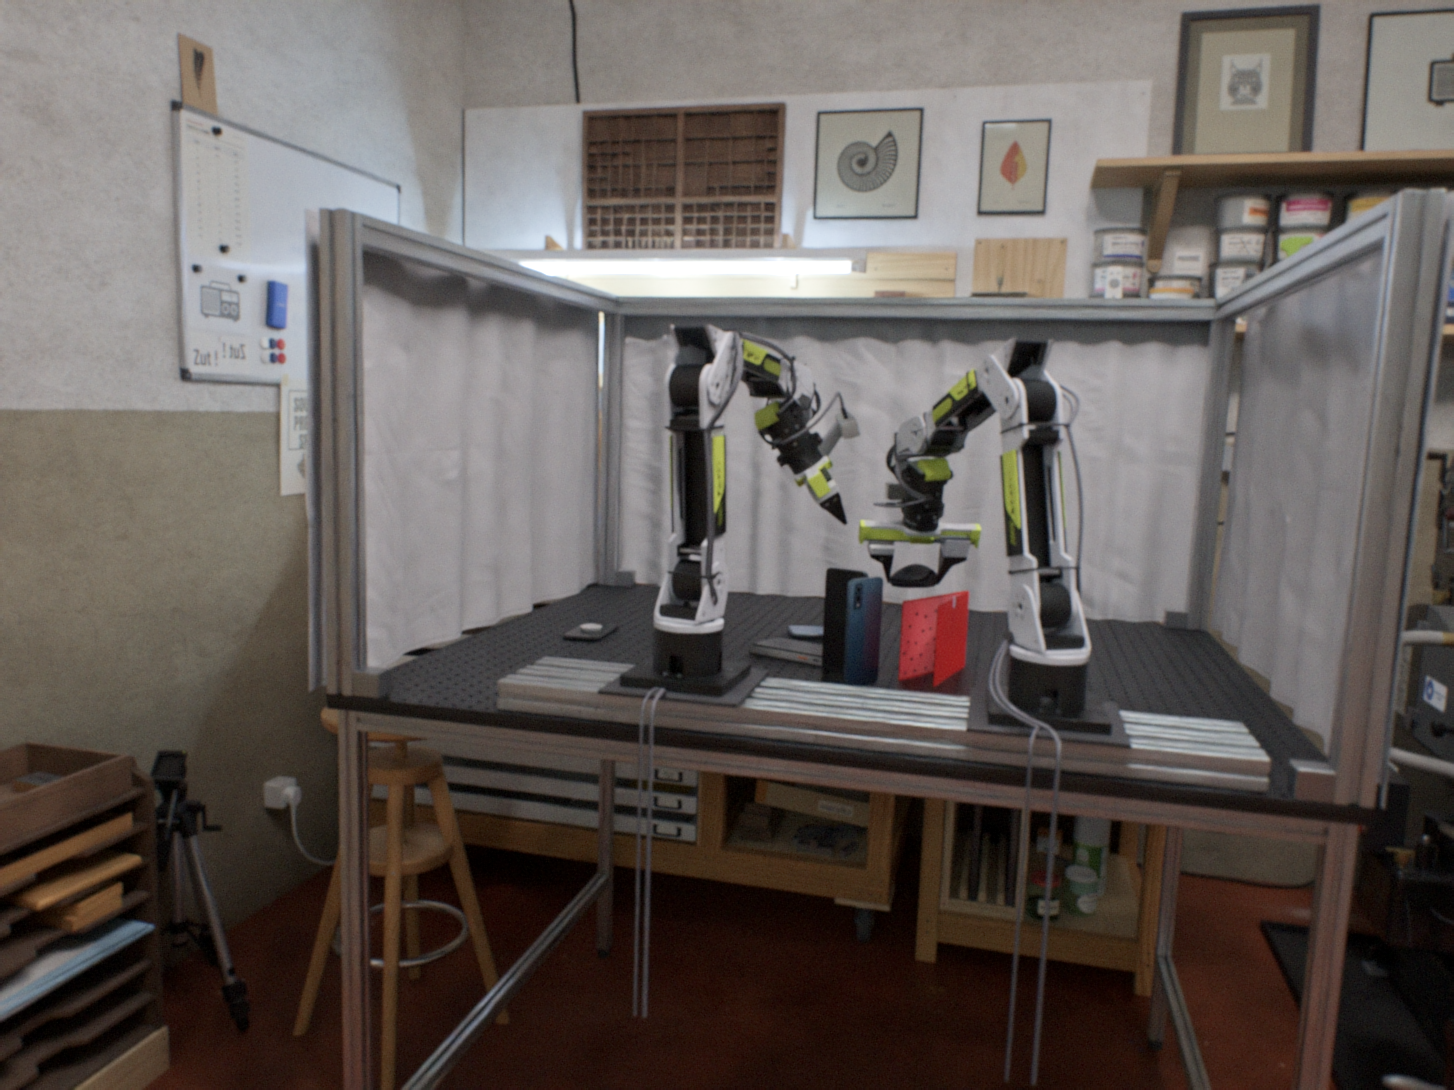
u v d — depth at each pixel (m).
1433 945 1.911
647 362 2.490
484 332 1.940
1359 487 1.185
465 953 2.632
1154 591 2.276
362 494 1.497
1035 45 3.091
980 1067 2.237
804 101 3.257
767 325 2.396
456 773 2.912
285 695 2.866
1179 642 2.068
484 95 3.539
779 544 2.456
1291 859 3.177
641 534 2.547
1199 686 1.723
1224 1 2.955
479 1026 1.964
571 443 2.331
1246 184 2.968
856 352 2.351
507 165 3.526
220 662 2.619
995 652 1.926
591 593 2.397
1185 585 2.237
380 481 1.626
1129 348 2.220
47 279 2.087
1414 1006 2.469
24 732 2.104
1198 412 2.197
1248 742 1.285
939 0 3.143
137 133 2.273
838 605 1.733
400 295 1.665
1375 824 1.977
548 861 3.178
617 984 2.513
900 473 1.646
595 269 3.304
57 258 2.105
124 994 2.099
